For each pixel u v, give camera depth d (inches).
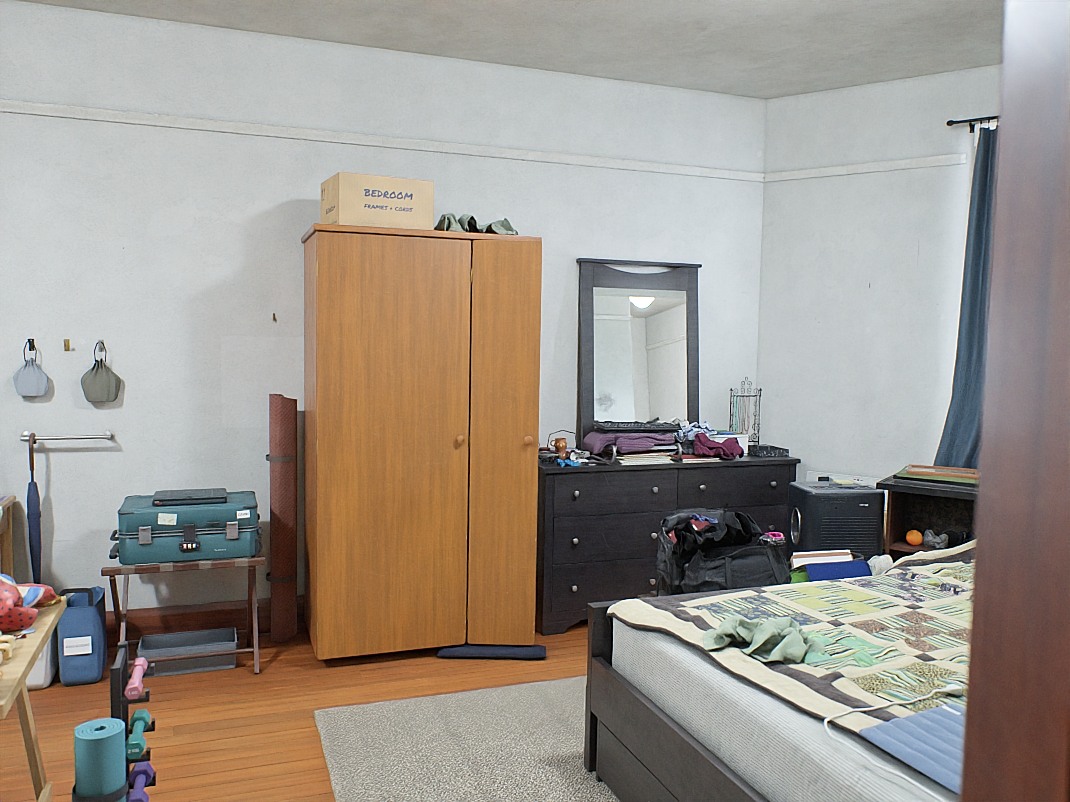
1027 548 22.03
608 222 187.33
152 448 159.59
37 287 151.26
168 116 155.36
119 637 149.02
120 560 140.08
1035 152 21.73
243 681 144.72
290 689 141.85
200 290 160.34
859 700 82.80
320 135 164.88
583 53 168.82
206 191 159.41
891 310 184.81
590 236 186.15
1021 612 22.21
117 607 143.37
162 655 145.89
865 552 168.43
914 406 183.05
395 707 135.27
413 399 151.22
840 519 167.42
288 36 162.22
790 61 171.35
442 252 150.99
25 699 91.39
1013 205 22.34
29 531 150.72
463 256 152.33
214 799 108.09
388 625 152.77
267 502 167.35
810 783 75.26
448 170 174.50
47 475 154.02
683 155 192.28
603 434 174.91
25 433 152.12
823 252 192.62
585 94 183.29
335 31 159.08
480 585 157.22
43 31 148.64
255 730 127.01
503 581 157.08
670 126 190.65
